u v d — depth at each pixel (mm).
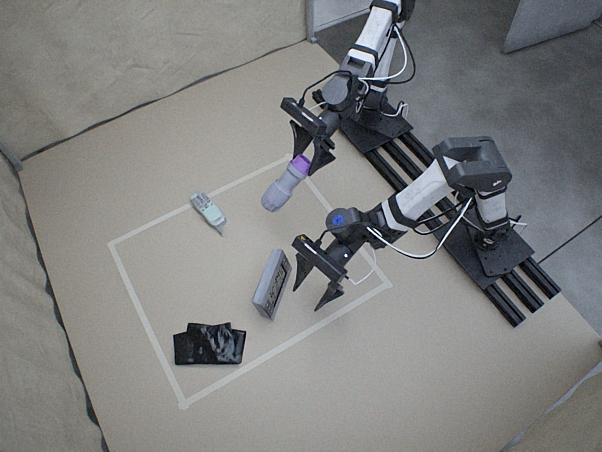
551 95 2761
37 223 1233
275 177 1305
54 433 749
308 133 1081
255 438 934
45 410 766
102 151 1372
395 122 1352
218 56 1502
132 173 1323
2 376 689
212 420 954
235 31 1452
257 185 1291
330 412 961
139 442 929
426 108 2701
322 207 1247
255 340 1050
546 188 2371
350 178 1299
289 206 1250
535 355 1014
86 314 1087
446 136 2578
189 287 1125
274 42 1589
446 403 964
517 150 2517
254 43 1534
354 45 1014
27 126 1299
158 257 1171
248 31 1483
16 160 1324
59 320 1554
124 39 1266
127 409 966
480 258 1103
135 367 1017
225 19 1398
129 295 1114
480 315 1072
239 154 1354
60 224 1230
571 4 2840
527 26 2832
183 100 1484
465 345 1033
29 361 799
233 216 1236
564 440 675
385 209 916
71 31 1159
